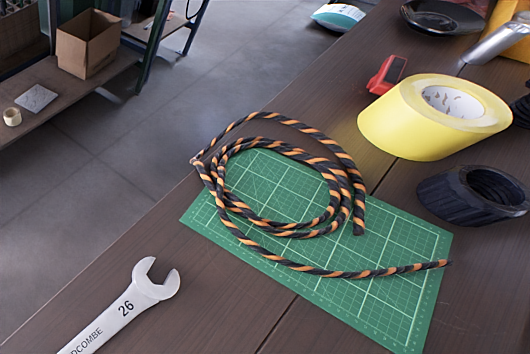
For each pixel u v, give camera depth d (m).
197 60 1.834
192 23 1.695
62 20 1.623
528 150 0.324
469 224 0.275
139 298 0.252
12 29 1.477
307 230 0.284
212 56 1.847
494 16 0.439
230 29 1.992
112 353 0.240
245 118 0.365
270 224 0.281
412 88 0.312
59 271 1.171
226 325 0.247
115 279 0.271
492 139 0.334
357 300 0.249
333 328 0.242
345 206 0.286
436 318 0.242
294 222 0.289
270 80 1.704
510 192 0.272
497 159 0.319
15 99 1.390
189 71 1.781
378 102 0.335
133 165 1.430
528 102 0.331
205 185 0.320
